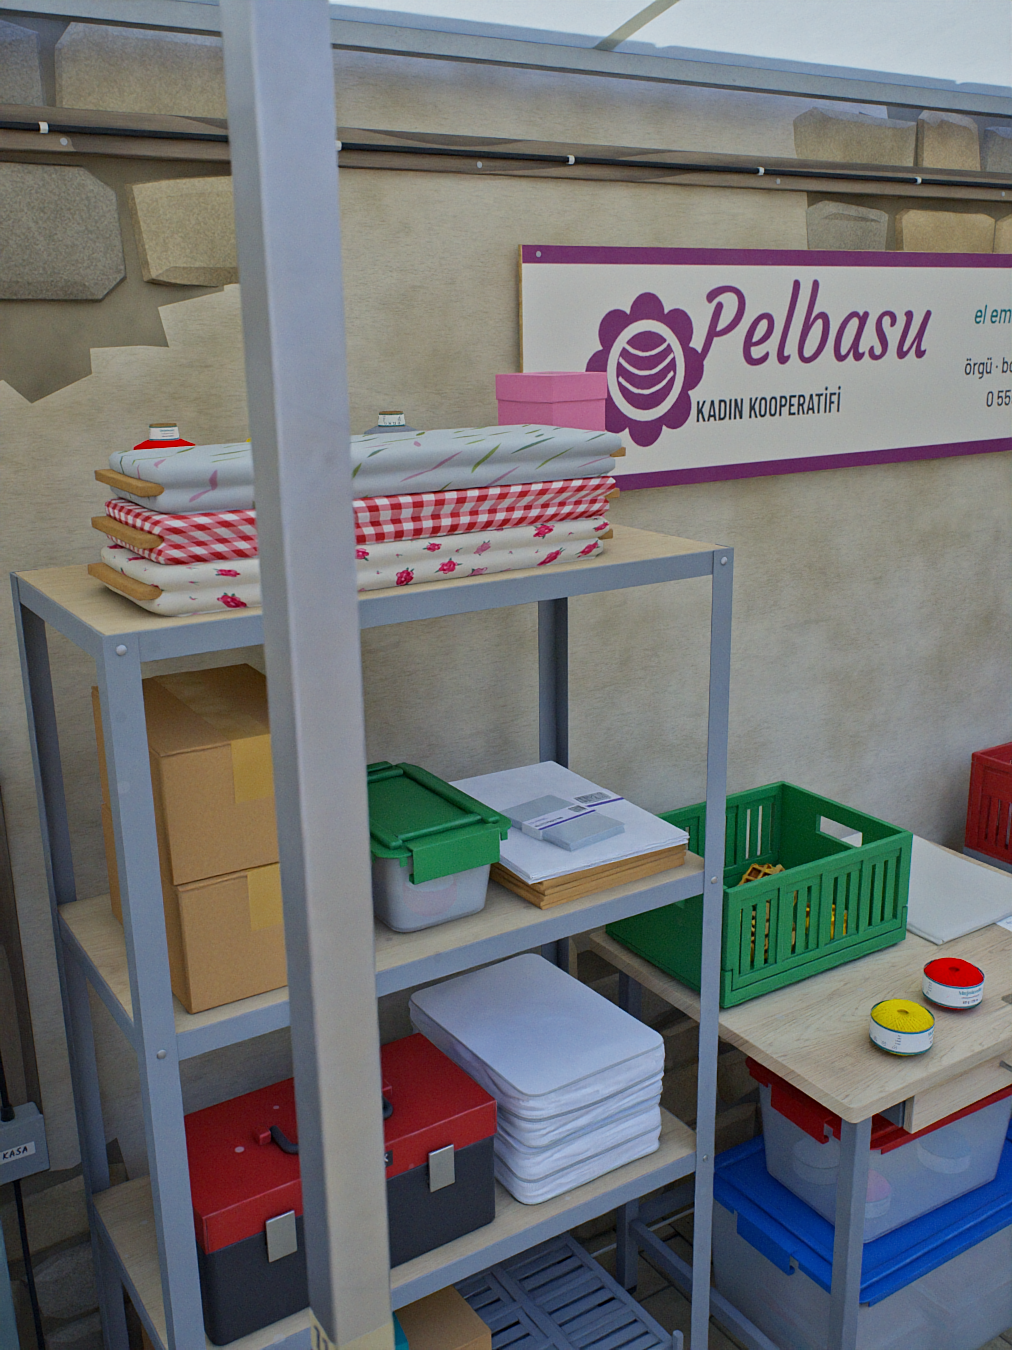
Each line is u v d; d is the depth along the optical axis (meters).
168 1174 1.381
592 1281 2.063
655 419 2.083
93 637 1.240
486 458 1.447
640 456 2.083
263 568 0.666
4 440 1.579
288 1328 1.534
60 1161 1.830
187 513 1.287
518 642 2.060
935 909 2.227
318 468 0.637
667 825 1.750
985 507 2.624
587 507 1.540
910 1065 1.784
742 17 1.799
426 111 1.781
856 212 2.251
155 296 1.654
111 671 1.225
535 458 1.486
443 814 1.617
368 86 1.730
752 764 2.416
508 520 1.478
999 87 2.253
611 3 1.696
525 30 1.742
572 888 1.638
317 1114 0.729
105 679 1.226
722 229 2.108
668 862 1.729
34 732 1.564
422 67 1.766
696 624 2.269
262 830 1.388
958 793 2.799
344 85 1.712
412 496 1.407
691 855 1.778
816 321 2.225
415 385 1.858
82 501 1.646
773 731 2.430
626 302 2.002
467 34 1.714
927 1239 2.035
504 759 2.100
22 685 1.657
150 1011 1.326
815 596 2.412
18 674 1.651
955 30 1.956
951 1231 2.052
